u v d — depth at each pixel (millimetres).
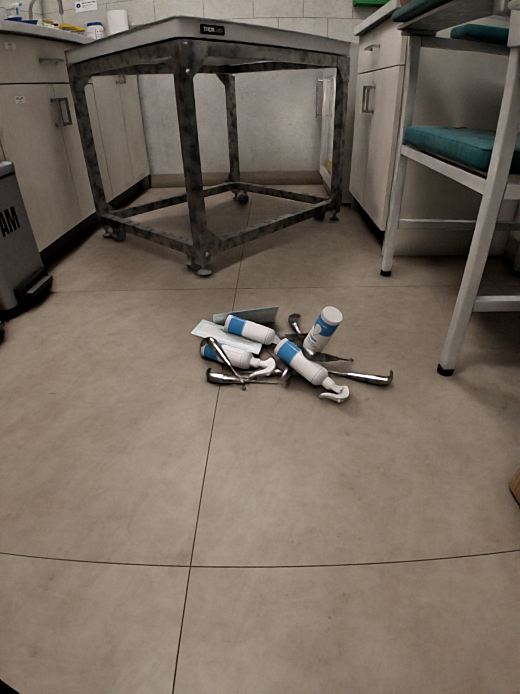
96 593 486
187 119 1069
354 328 1057
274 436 732
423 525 571
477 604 465
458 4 628
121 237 1700
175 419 773
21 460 678
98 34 2028
